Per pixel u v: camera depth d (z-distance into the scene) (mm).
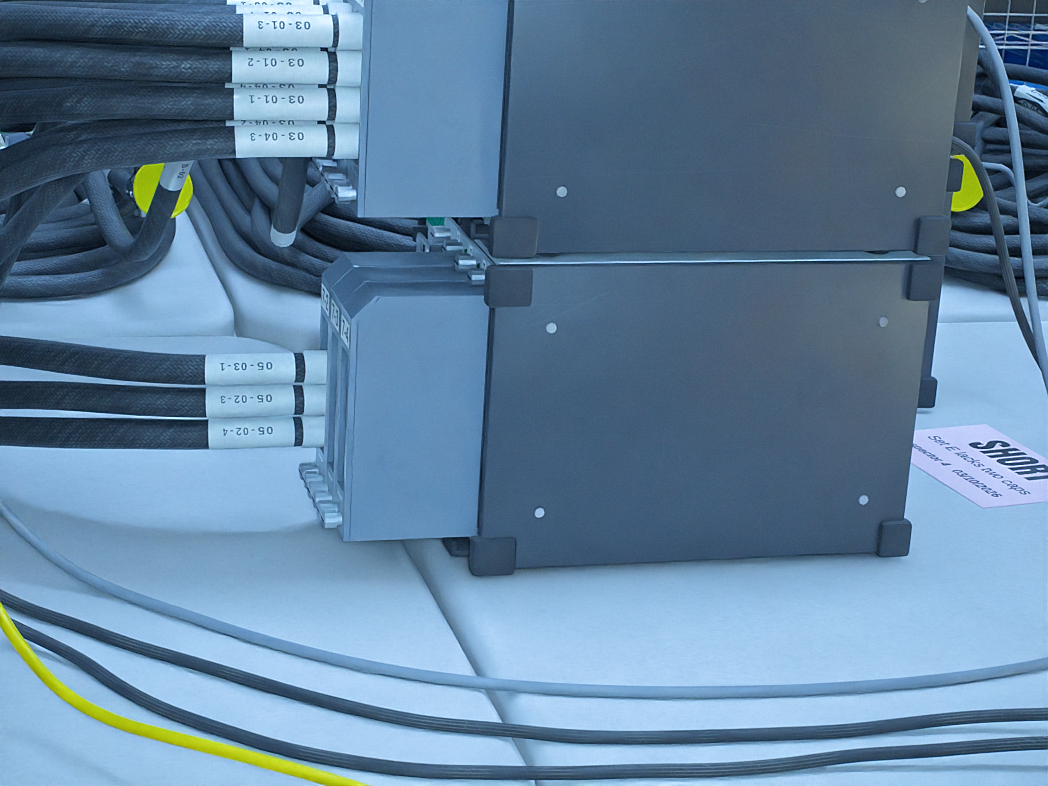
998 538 1376
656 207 1224
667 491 1277
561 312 1226
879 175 1249
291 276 1786
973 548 1357
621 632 1212
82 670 1130
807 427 1286
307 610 1215
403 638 1188
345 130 1187
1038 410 1619
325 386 1291
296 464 1426
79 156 1185
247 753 995
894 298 1274
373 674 1145
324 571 1266
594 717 1113
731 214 1236
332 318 1259
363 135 1182
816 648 1207
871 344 1280
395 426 1232
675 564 1306
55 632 1170
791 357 1270
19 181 1201
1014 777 1079
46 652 1147
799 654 1198
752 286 1250
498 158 1203
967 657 1207
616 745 1086
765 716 1126
